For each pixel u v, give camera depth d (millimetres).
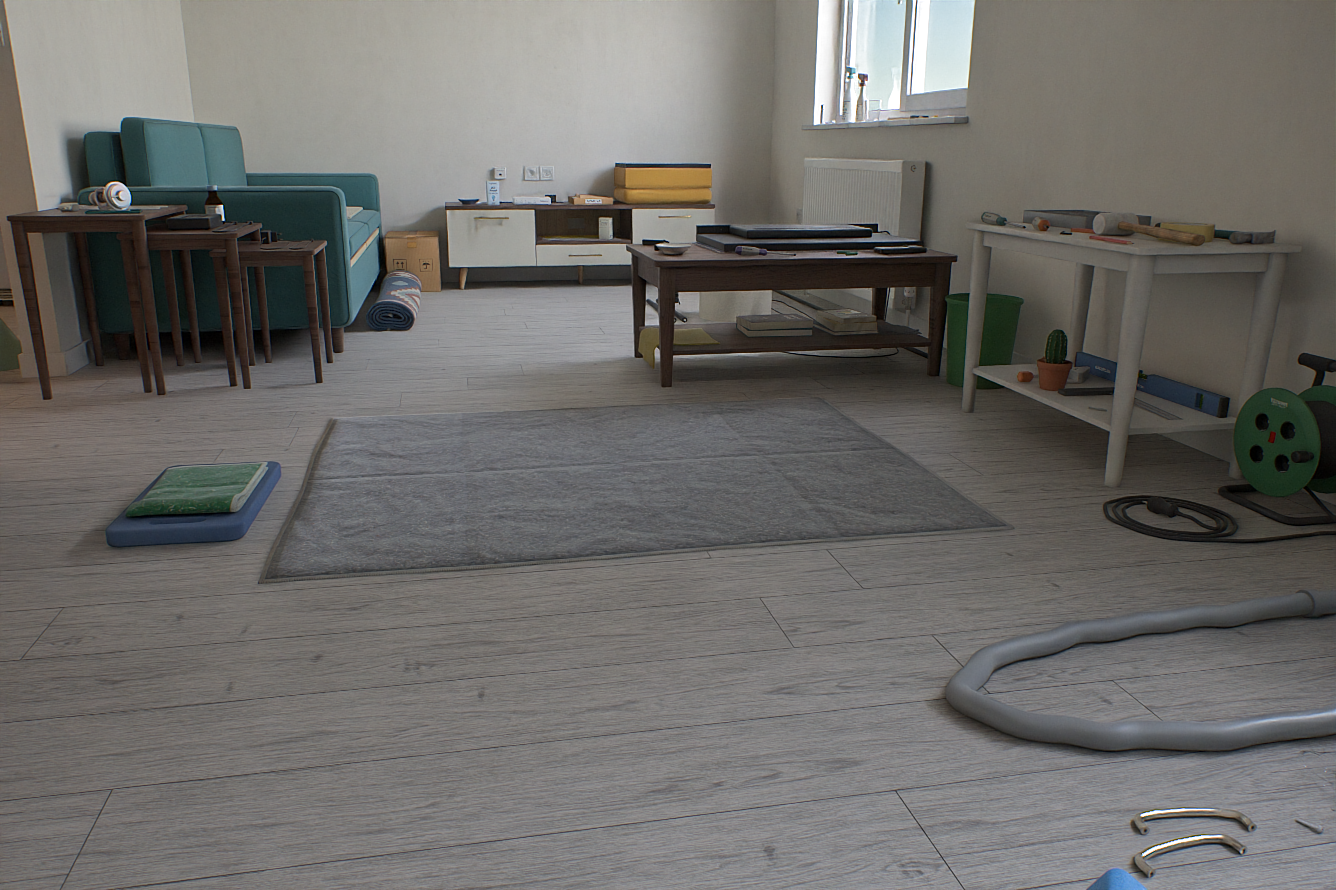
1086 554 2017
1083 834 1191
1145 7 2855
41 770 1301
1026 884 1109
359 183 5617
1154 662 1593
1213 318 2661
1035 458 2644
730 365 3757
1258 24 2464
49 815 1214
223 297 3296
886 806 1240
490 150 5883
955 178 3975
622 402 3201
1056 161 3310
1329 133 2282
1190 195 2720
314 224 3746
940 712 1447
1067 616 1748
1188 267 2305
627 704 1463
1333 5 2255
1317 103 2309
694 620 1725
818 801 1248
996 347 3350
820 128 5210
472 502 2280
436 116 5774
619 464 2560
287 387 3374
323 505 2255
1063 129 3264
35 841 1168
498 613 1747
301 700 1469
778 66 5996
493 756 1337
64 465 2539
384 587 1847
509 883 1106
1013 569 1943
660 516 2200
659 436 2811
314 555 1979
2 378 3479
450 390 3345
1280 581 1896
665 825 1202
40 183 3401
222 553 1997
